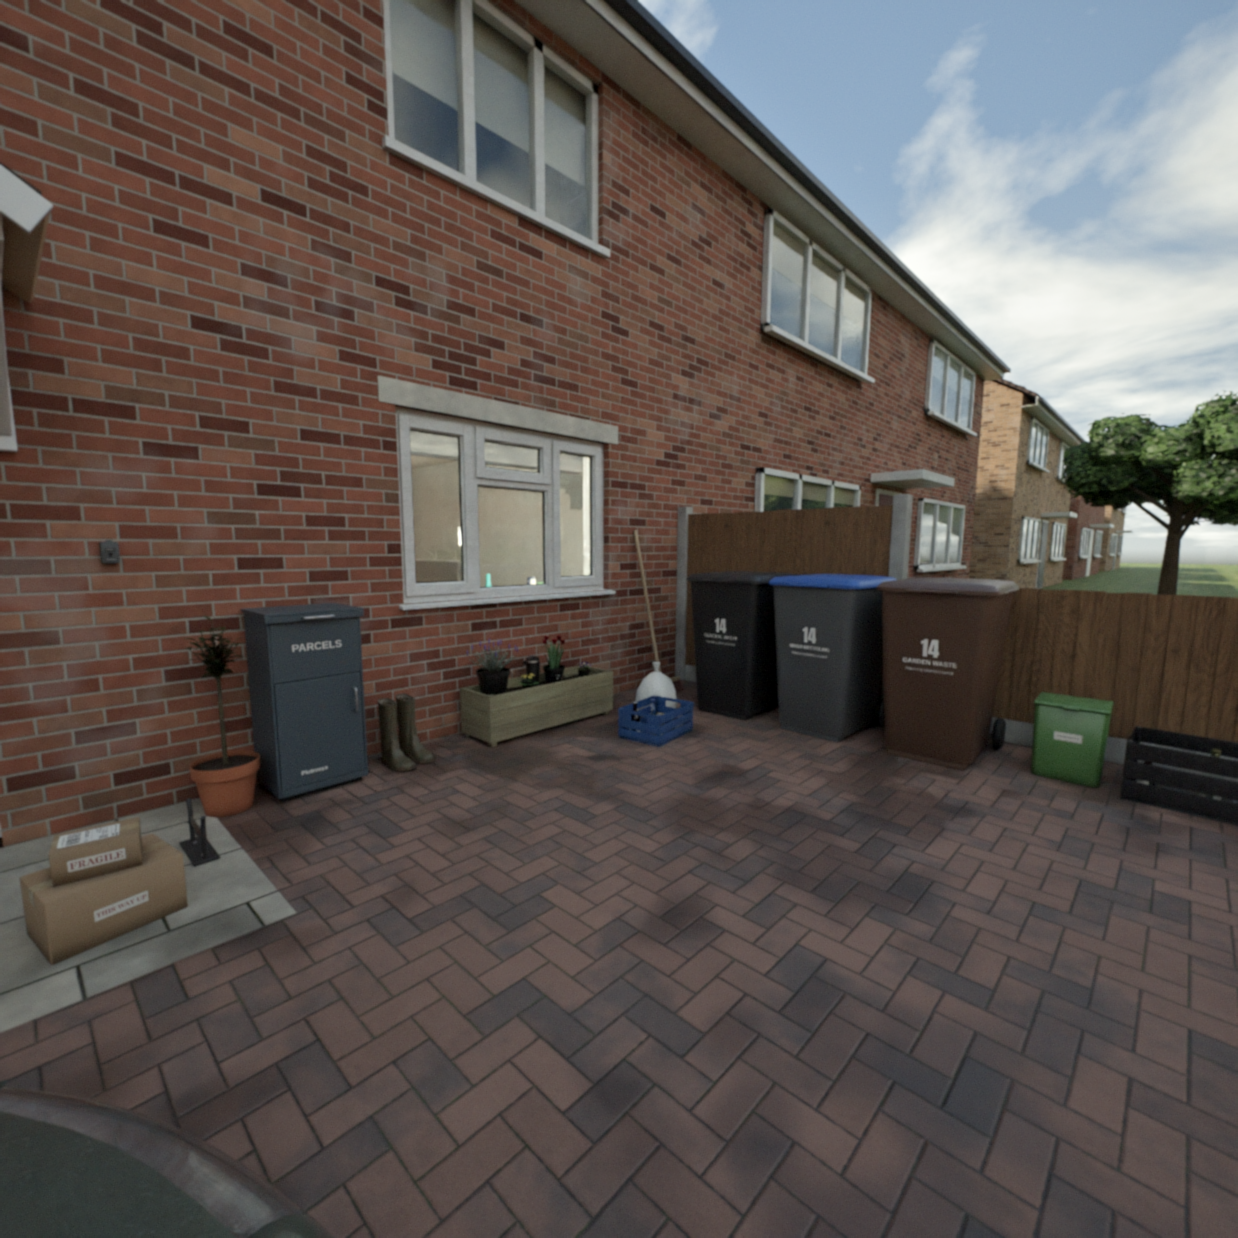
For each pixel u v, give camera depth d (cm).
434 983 172.3
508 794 304.2
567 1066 144.9
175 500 280.2
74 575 257.3
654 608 540.3
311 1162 122.2
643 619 530.7
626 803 293.9
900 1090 138.7
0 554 240.7
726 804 293.0
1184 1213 113.2
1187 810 286.7
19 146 234.2
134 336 264.3
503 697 377.0
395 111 394.6
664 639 554.8
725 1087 139.4
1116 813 284.2
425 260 356.7
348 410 332.7
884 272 760.4
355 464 338.2
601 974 176.1
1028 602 373.3
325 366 322.1
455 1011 162.0
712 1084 140.1
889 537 427.5
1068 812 285.1
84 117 246.6
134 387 265.9
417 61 361.3
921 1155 123.9
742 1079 141.5
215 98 277.2
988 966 179.9
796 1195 116.2
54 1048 149.7
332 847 250.1
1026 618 374.8
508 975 175.6
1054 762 324.7
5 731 246.4
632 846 251.6
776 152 543.9
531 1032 155.0
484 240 383.6
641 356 497.9
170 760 288.2
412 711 353.0
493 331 394.5
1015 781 322.9
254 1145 125.6
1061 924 200.1
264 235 296.2
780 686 409.9
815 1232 109.9
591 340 456.7
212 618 295.3
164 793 287.7
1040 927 198.5
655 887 221.3
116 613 268.6
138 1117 131.7
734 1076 142.3
